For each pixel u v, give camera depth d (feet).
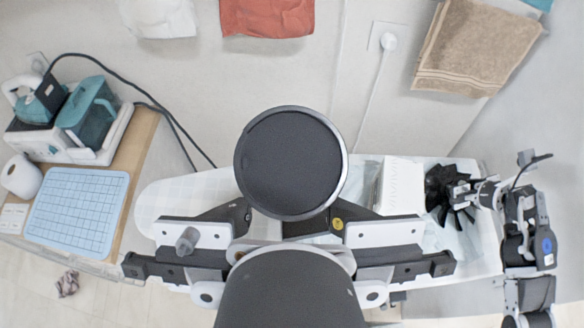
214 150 3.112
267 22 1.441
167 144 2.654
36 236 1.611
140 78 2.128
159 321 3.758
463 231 1.724
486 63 1.568
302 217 0.552
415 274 0.395
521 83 1.644
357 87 2.216
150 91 2.276
